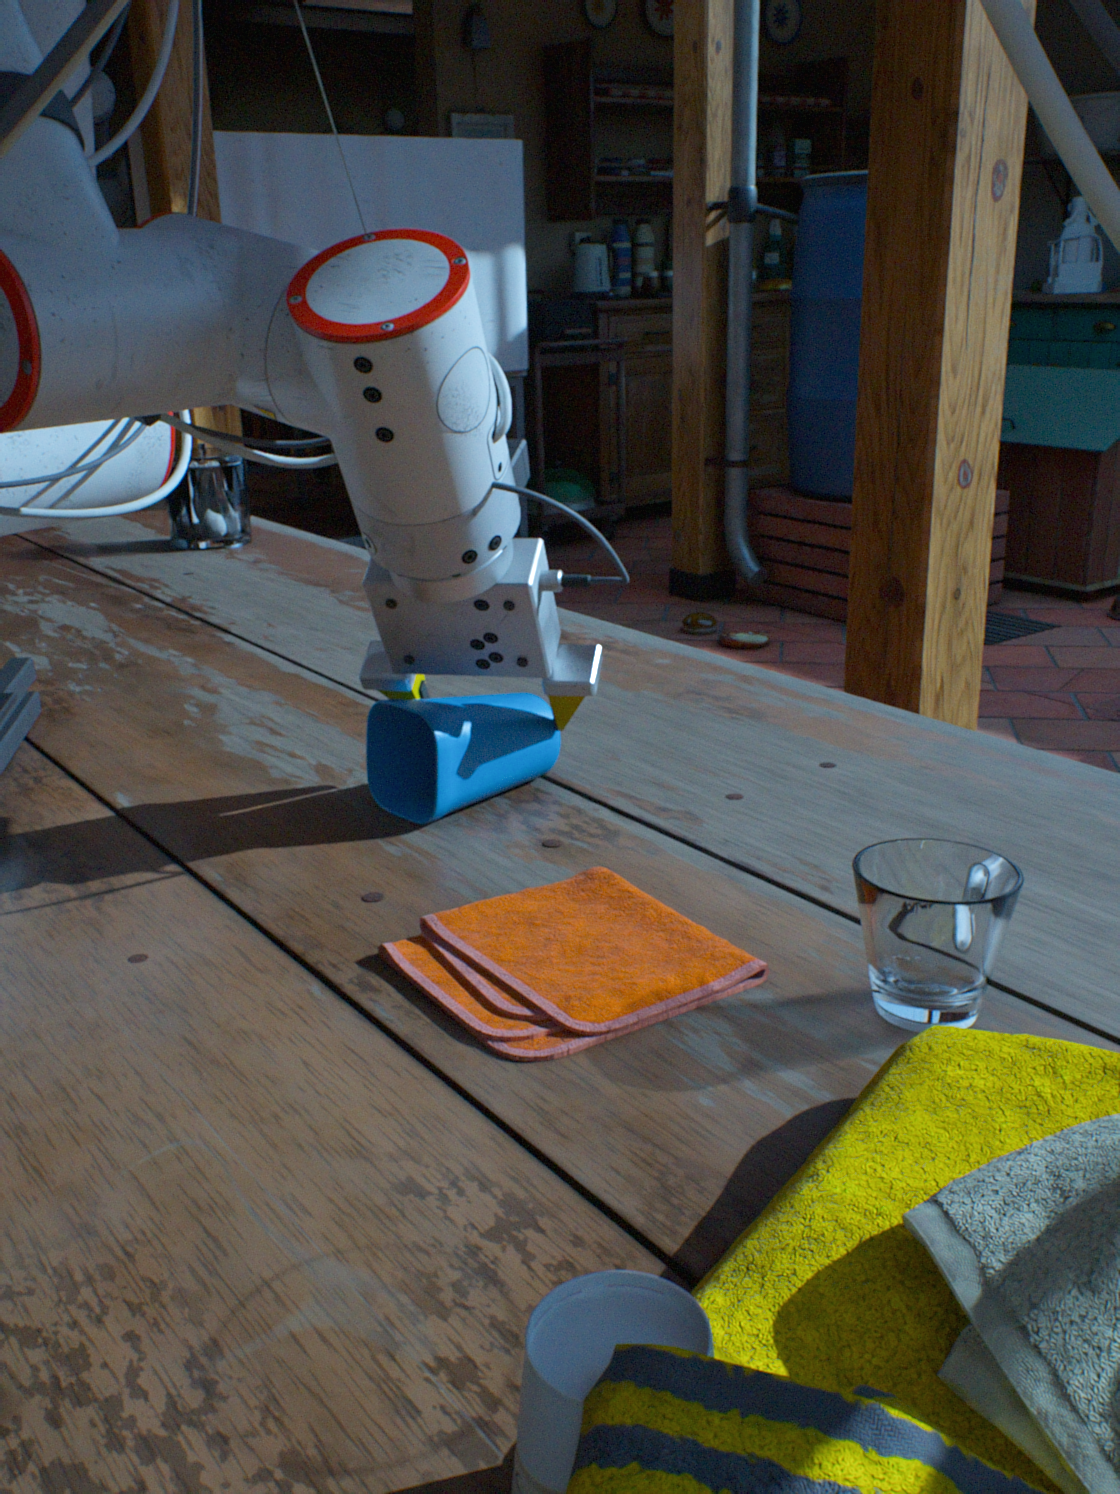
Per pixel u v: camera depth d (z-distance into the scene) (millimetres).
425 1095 525
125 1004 596
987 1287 353
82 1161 493
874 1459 293
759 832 755
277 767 872
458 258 611
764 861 719
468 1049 557
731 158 4208
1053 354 6196
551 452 6079
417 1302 422
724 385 4500
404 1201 467
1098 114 6055
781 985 599
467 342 612
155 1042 566
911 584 2057
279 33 8825
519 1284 428
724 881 699
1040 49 222
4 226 569
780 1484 286
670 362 5879
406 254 619
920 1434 301
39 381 564
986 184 1906
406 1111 516
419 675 813
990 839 739
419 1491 358
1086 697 3596
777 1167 481
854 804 790
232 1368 399
